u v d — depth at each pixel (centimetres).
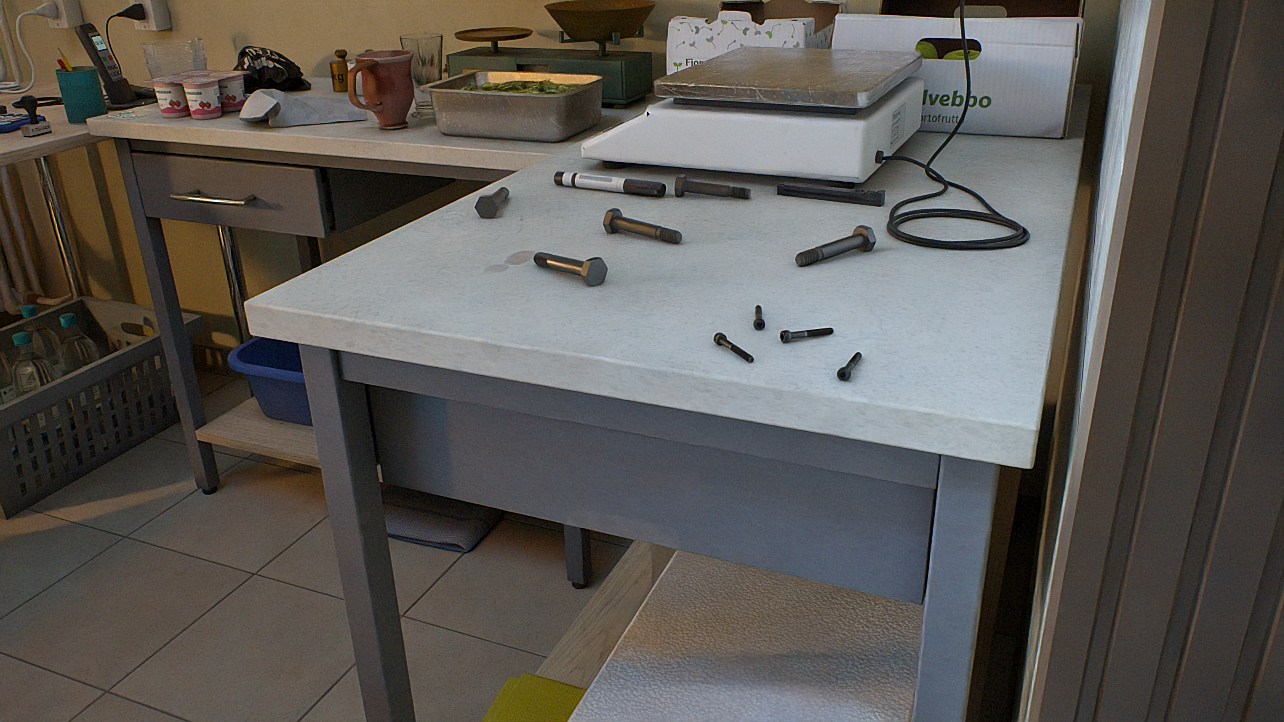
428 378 80.0
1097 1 157.7
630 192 107.0
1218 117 28.7
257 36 224.8
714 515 78.0
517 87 164.5
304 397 205.0
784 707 95.4
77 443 238.5
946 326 72.9
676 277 83.8
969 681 71.0
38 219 278.6
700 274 84.3
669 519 79.9
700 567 115.6
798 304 77.6
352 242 236.9
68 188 268.9
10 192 270.3
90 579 190.4
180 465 228.6
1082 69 162.2
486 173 157.1
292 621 177.6
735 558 78.8
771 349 70.1
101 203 266.0
